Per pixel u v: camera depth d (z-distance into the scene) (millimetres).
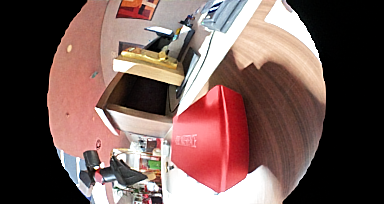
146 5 809
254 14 61
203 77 197
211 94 83
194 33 368
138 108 495
